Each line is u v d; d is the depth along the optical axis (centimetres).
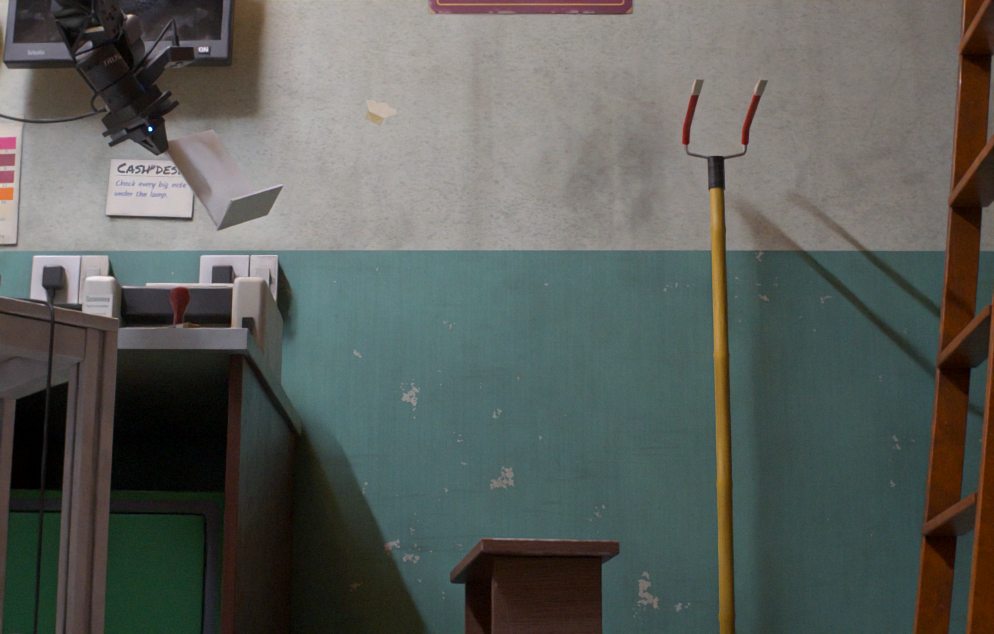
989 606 243.4
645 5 317.1
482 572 264.3
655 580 291.4
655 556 292.4
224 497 243.2
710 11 316.6
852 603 289.9
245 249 306.6
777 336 301.5
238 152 311.1
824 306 302.7
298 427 293.9
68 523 197.0
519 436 297.7
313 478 296.4
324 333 302.7
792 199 307.6
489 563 253.4
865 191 307.8
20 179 310.4
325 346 302.1
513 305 303.5
